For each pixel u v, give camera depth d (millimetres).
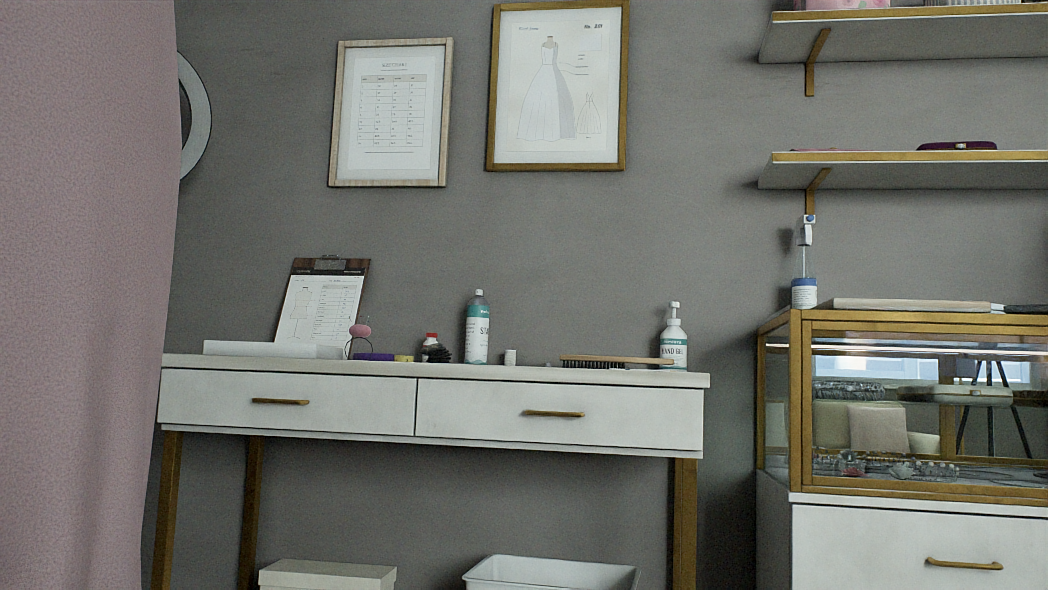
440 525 2074
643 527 1994
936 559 1443
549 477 2046
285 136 2282
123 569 542
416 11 2266
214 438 2203
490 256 2143
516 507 2049
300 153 2268
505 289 2125
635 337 2055
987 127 1983
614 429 1584
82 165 510
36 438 475
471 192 2174
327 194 2240
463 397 1640
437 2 2259
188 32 2375
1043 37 1877
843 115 2042
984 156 1744
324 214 2234
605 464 2027
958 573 1435
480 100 2203
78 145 508
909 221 1984
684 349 1943
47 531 479
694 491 1564
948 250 1961
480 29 2229
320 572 1937
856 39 1927
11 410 459
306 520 2133
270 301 2227
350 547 2105
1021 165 1759
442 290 2152
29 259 473
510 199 2154
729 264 2041
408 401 1657
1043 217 1936
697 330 2033
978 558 1433
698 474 1989
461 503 2073
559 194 2134
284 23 2328
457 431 1633
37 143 480
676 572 1921
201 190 2303
